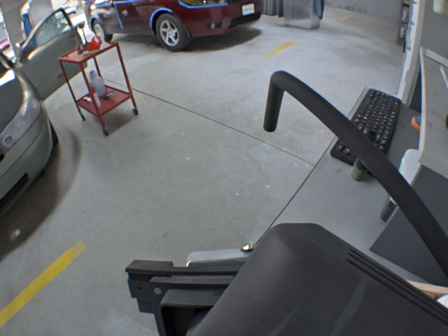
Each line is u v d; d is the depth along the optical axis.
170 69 3.339
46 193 1.868
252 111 2.372
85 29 8.350
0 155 1.316
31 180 1.537
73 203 1.763
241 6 3.359
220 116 2.359
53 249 1.464
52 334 1.013
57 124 2.705
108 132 2.393
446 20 0.550
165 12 3.703
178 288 0.140
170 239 1.493
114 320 1.123
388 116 0.637
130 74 3.429
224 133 2.170
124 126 2.429
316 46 3.666
